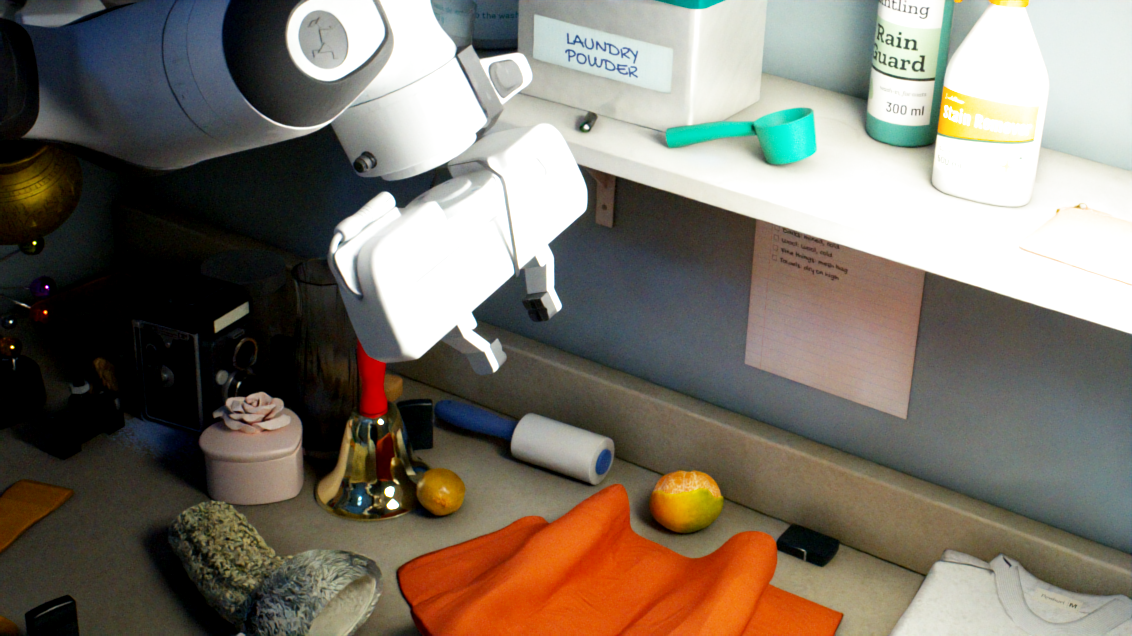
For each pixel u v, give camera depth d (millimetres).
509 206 989
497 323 1749
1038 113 1223
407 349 916
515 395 1726
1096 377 1444
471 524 1551
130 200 1933
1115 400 1442
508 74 998
